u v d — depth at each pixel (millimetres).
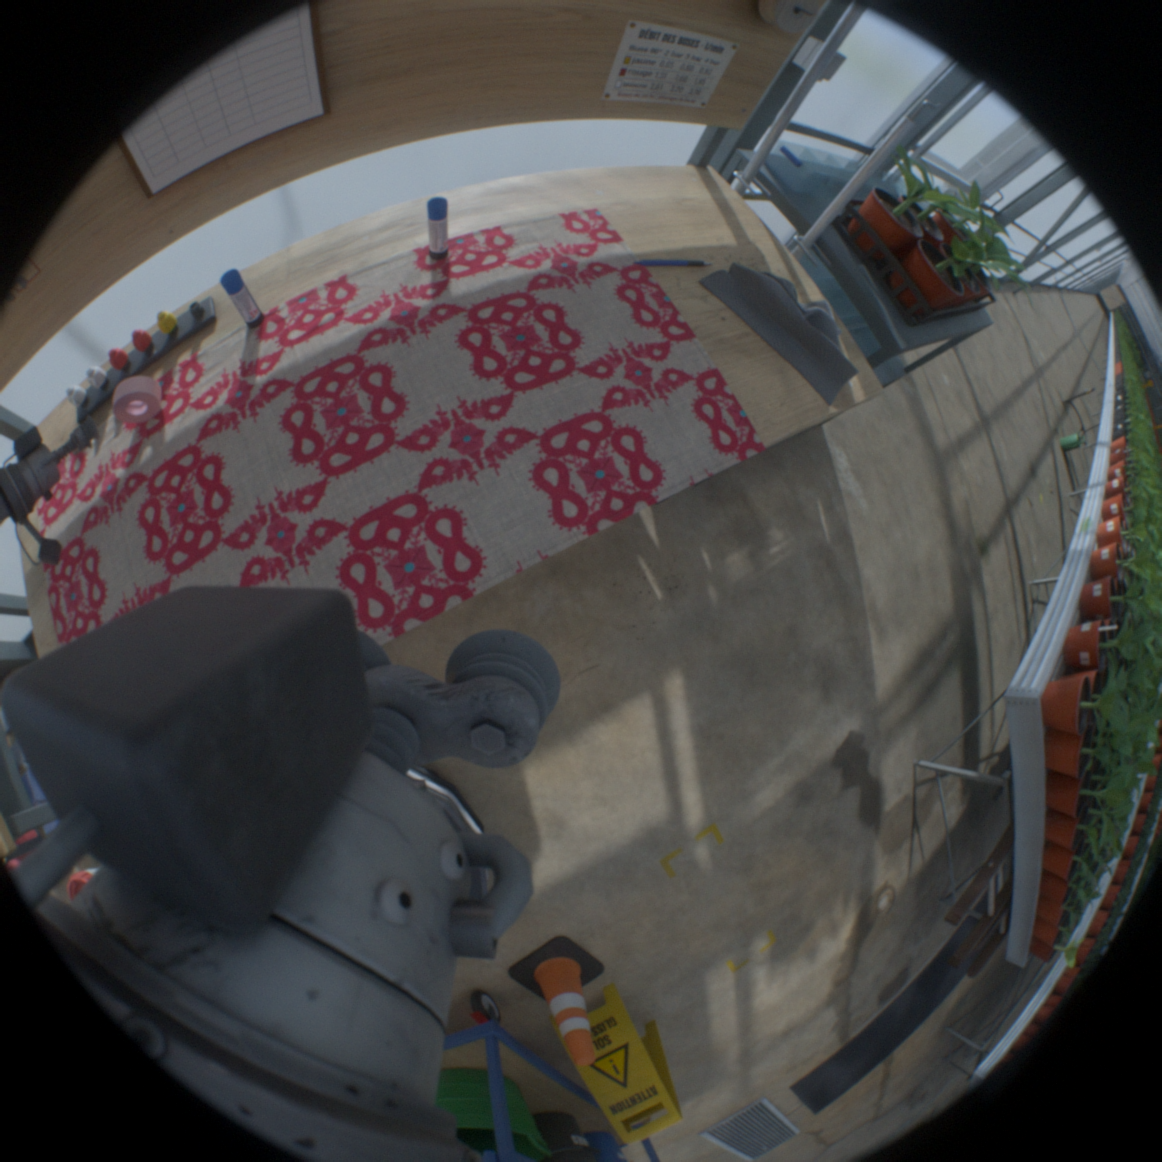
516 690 101
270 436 407
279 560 399
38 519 302
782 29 238
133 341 324
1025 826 916
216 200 272
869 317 637
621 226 546
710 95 412
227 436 394
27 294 147
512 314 486
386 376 444
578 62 311
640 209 560
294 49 144
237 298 348
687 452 514
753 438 540
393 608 422
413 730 93
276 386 413
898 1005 1528
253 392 405
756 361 562
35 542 300
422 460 444
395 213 469
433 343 460
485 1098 677
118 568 343
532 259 502
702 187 606
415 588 429
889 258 574
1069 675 891
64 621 309
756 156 553
